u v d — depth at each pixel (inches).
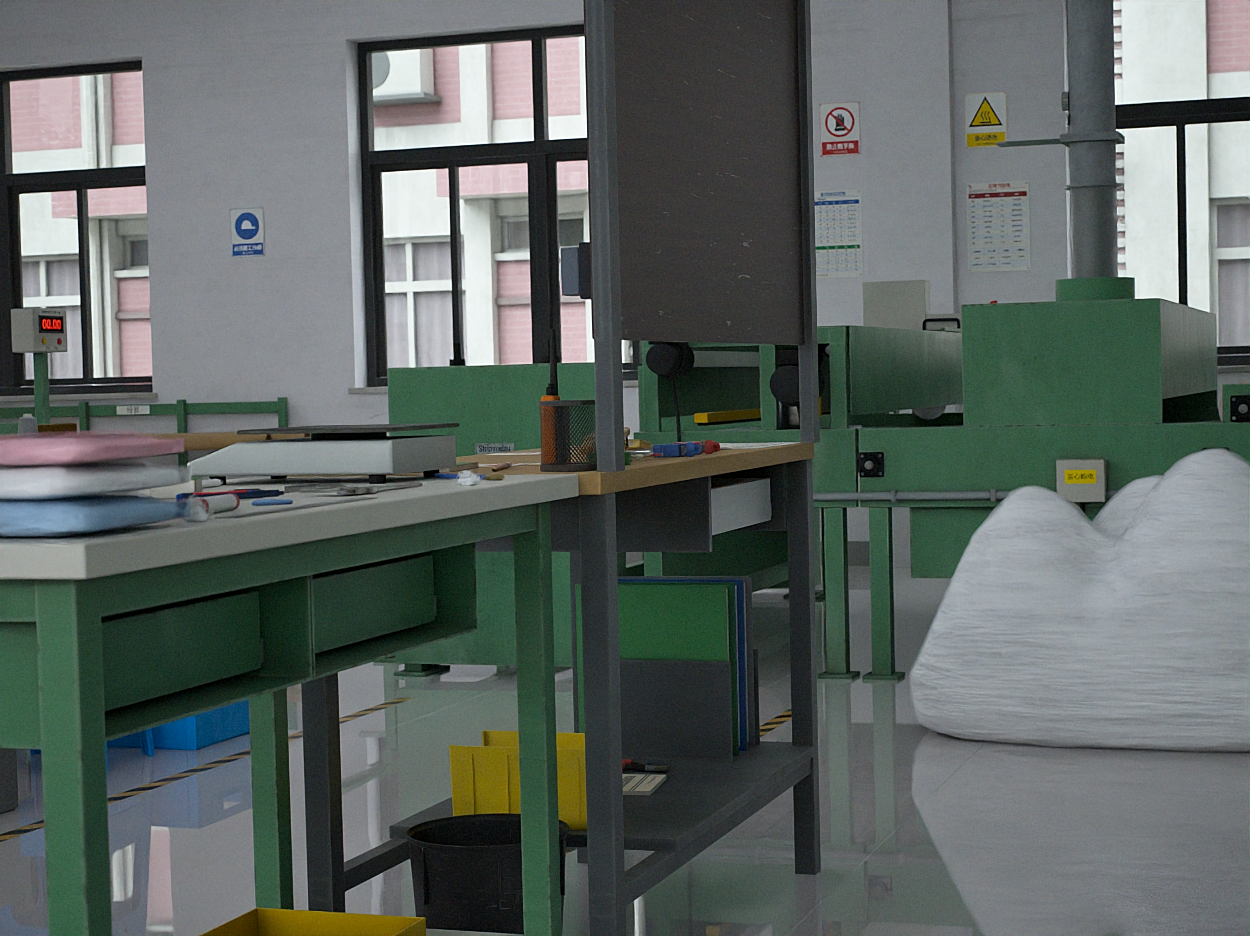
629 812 138.25
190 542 78.72
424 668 278.89
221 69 459.93
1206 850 166.43
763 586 338.99
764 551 364.63
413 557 110.38
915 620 326.19
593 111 117.78
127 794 200.70
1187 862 162.57
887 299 355.60
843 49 417.75
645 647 157.42
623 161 121.92
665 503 143.23
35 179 482.11
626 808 139.56
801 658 161.18
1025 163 407.89
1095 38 284.59
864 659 283.07
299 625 93.20
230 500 89.24
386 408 451.65
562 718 239.82
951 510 263.87
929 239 410.33
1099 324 254.92
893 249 412.58
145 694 84.39
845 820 181.13
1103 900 151.62
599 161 117.80
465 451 273.79
